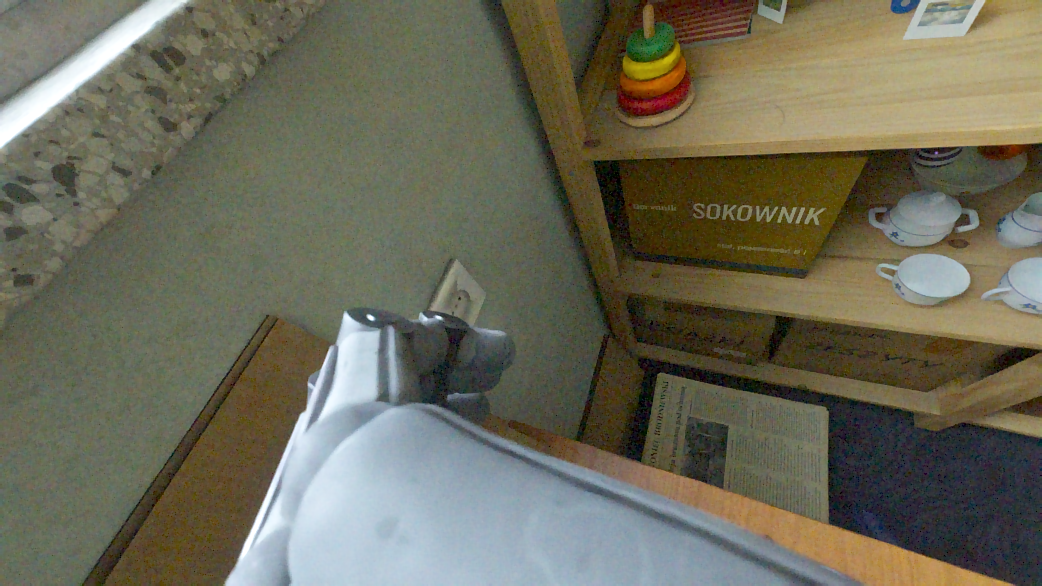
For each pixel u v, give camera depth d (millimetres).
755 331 863
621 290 840
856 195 763
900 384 879
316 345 260
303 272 261
